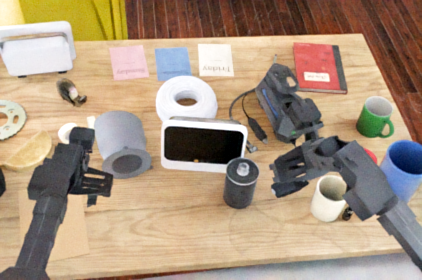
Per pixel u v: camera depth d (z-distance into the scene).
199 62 1.605
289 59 1.643
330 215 1.240
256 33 2.891
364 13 3.075
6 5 1.762
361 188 0.794
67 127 1.336
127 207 1.260
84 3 2.039
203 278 1.229
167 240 1.210
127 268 1.159
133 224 1.231
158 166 1.344
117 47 1.624
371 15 3.067
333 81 1.565
